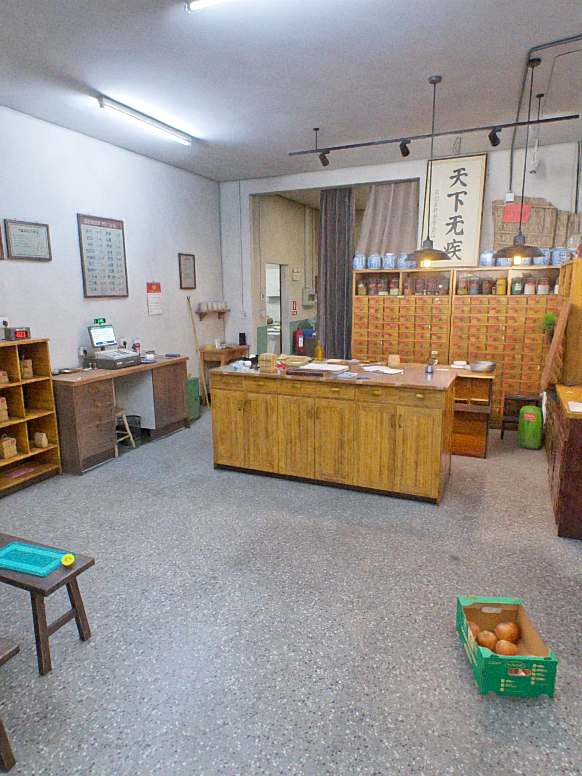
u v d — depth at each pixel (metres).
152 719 1.972
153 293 6.124
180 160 6.044
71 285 4.987
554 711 1.990
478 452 4.918
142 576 2.955
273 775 1.741
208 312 7.022
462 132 4.355
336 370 4.327
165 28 2.978
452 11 2.826
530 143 5.474
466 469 4.623
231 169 6.528
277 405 4.263
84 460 4.666
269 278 11.058
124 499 4.041
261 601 2.708
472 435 4.912
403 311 6.086
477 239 5.762
